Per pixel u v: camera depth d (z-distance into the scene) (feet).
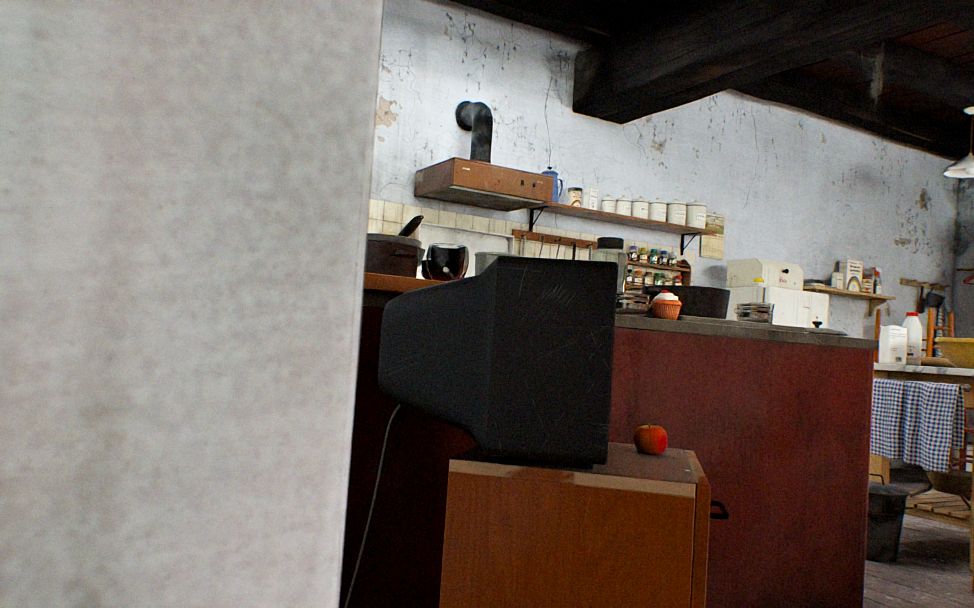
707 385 6.534
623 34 14.356
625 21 15.009
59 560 1.379
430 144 13.983
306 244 1.603
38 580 1.363
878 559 10.623
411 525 5.173
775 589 6.933
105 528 1.416
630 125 16.328
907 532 12.689
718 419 6.595
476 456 3.844
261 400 1.564
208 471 1.513
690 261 17.134
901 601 8.878
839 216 19.698
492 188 12.889
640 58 13.888
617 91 14.372
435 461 5.262
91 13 1.414
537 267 3.612
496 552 3.645
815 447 7.210
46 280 1.377
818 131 19.299
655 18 13.619
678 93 14.063
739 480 6.715
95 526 1.408
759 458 6.840
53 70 1.384
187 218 1.496
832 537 7.326
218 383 1.523
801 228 18.970
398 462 5.126
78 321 1.402
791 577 7.038
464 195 13.456
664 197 16.787
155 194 1.467
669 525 3.494
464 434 5.375
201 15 1.510
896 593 9.191
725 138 17.689
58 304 1.386
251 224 1.557
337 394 1.642
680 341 6.386
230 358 1.534
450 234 13.969
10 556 1.343
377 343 5.054
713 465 6.563
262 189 1.568
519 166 14.923
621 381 6.076
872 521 10.618
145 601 1.456
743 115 17.991
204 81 1.513
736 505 6.695
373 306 5.041
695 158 17.233
